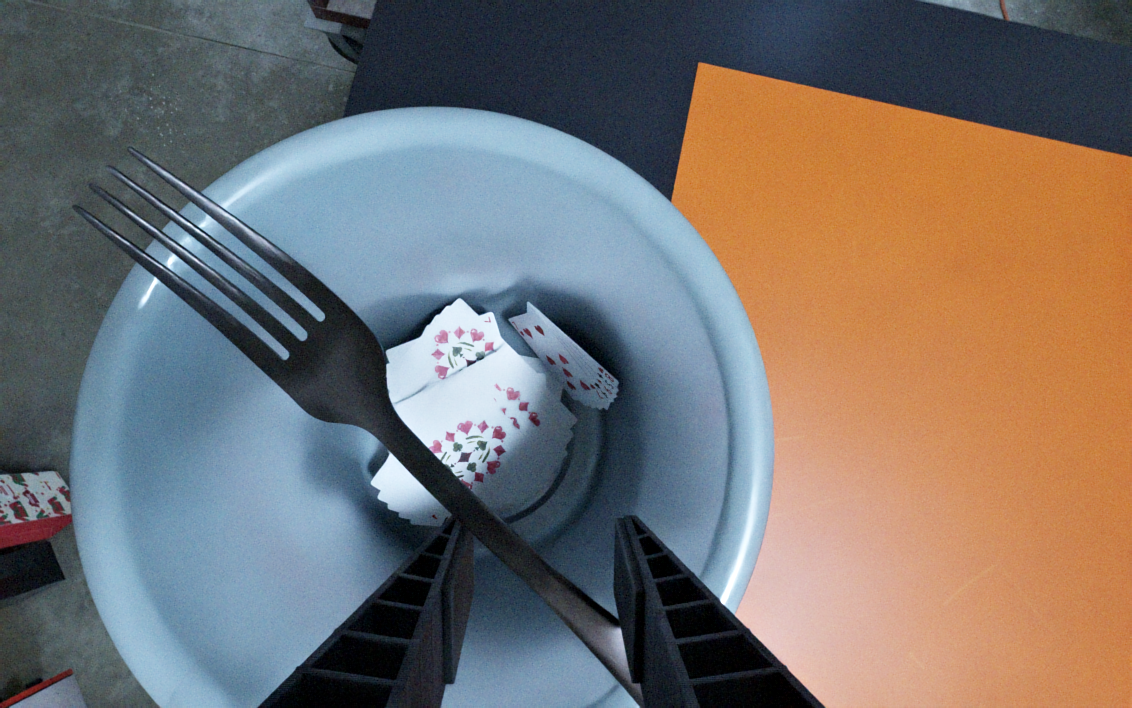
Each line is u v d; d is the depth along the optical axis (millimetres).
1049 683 497
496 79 559
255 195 261
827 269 542
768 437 250
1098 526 517
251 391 338
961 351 536
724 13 577
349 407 140
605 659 133
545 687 269
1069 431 528
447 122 264
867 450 520
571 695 252
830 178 555
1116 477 524
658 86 564
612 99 560
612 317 375
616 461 455
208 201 136
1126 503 521
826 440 520
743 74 567
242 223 139
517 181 289
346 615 334
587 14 572
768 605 499
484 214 332
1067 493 521
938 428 525
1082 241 554
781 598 500
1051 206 558
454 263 405
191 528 278
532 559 133
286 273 144
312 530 378
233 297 142
